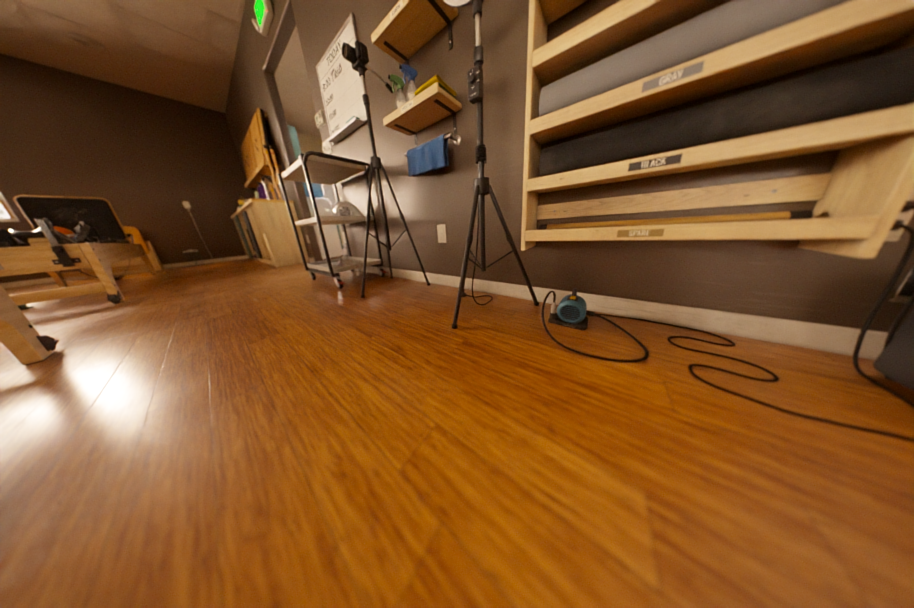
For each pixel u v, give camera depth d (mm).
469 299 1052
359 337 752
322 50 1484
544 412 409
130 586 235
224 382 563
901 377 400
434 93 825
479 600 210
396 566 235
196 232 3704
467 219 1099
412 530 262
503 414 411
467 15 833
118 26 2198
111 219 2518
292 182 2582
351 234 1971
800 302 530
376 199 1564
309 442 383
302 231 2854
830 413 368
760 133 421
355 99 1390
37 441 426
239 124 3385
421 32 918
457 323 805
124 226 3058
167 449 389
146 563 251
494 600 210
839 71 361
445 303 1021
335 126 1628
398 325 823
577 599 207
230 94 3241
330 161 1276
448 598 213
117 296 1460
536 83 666
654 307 707
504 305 945
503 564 231
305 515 284
